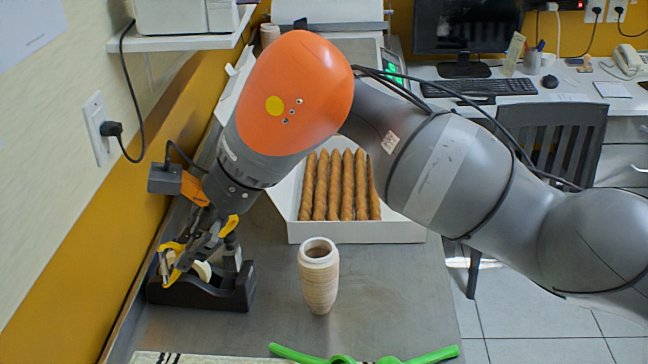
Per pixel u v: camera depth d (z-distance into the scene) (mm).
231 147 720
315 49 654
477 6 2317
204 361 1036
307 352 1049
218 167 753
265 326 1108
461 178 626
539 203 684
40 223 850
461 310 2334
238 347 1066
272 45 671
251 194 761
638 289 555
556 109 1895
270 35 2238
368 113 760
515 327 2242
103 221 1065
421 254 1270
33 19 830
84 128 994
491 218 647
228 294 1129
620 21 2489
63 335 910
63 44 923
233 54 2211
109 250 1088
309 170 1520
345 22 2344
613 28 2514
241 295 1117
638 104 2135
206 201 784
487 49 2408
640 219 561
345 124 788
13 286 778
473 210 636
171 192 756
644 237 553
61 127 916
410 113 671
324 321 1112
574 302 646
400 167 644
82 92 988
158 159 1366
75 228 957
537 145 2830
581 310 2300
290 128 679
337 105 676
